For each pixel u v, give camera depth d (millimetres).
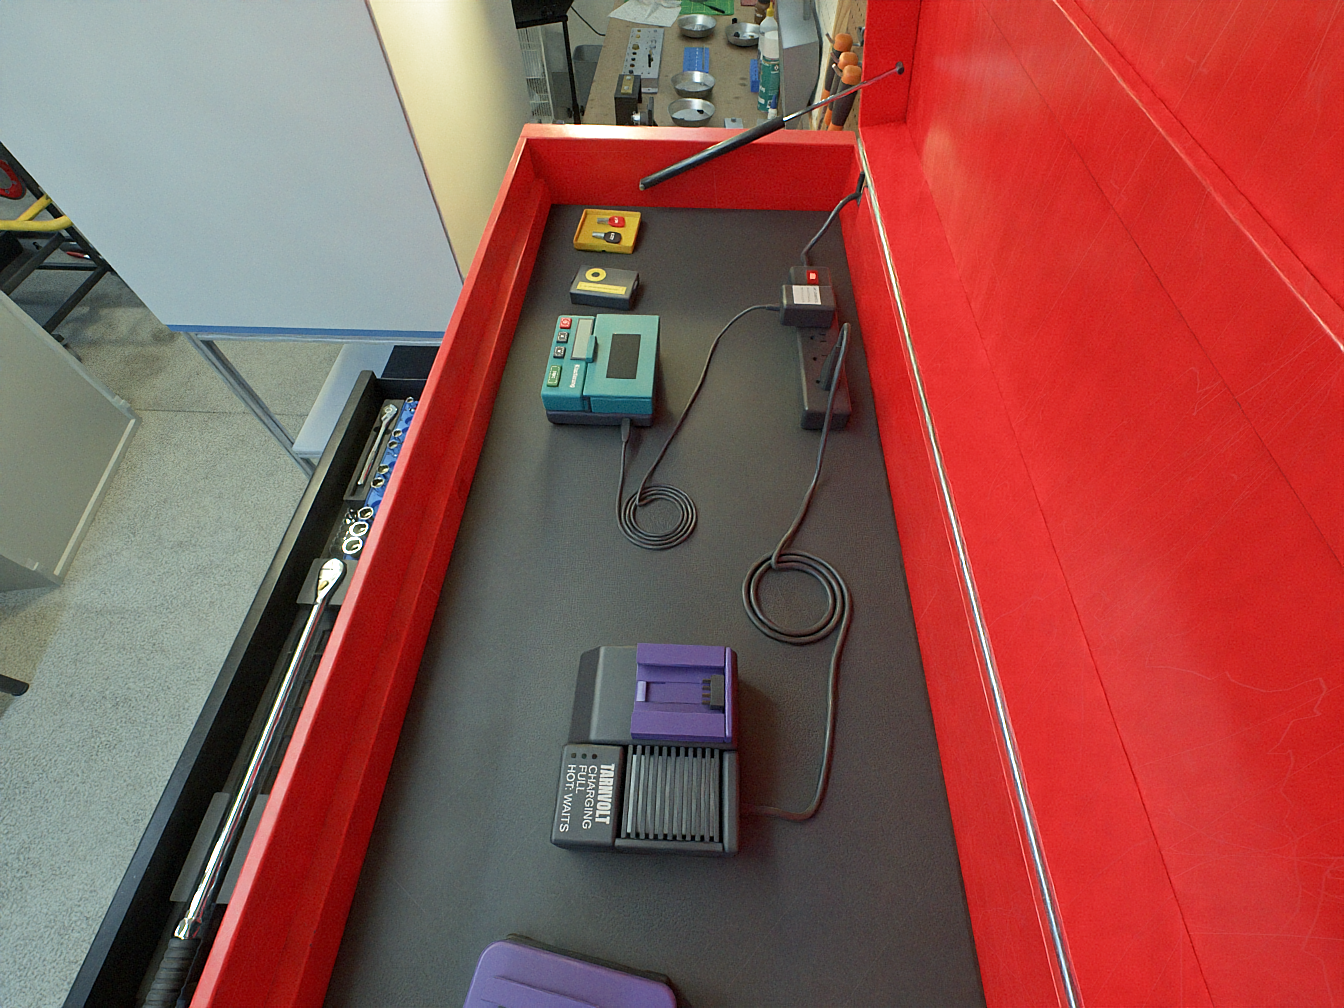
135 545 2097
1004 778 377
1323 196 217
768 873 426
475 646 518
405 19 1122
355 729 445
